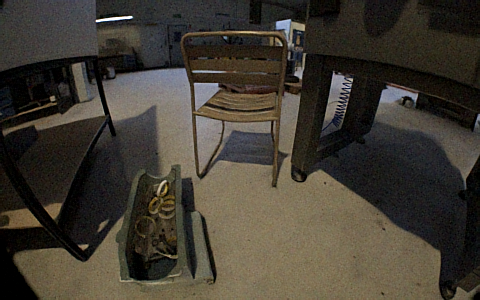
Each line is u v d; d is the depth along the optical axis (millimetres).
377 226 632
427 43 269
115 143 1209
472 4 137
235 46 610
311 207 773
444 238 455
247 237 626
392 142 1387
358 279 428
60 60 508
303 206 780
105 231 532
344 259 514
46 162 548
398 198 770
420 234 530
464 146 1247
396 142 1386
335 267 490
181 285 400
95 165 922
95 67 1041
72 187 493
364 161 1124
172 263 454
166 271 422
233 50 621
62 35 484
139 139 1301
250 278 470
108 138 1271
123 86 3448
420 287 306
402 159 1124
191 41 7705
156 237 527
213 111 821
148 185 754
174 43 7445
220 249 569
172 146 1239
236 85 2670
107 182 807
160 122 1640
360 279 426
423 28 266
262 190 880
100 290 298
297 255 551
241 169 1037
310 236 627
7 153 166
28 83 2348
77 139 807
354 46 441
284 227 673
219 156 1155
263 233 645
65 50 532
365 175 981
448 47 228
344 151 1252
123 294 324
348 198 814
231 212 740
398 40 329
